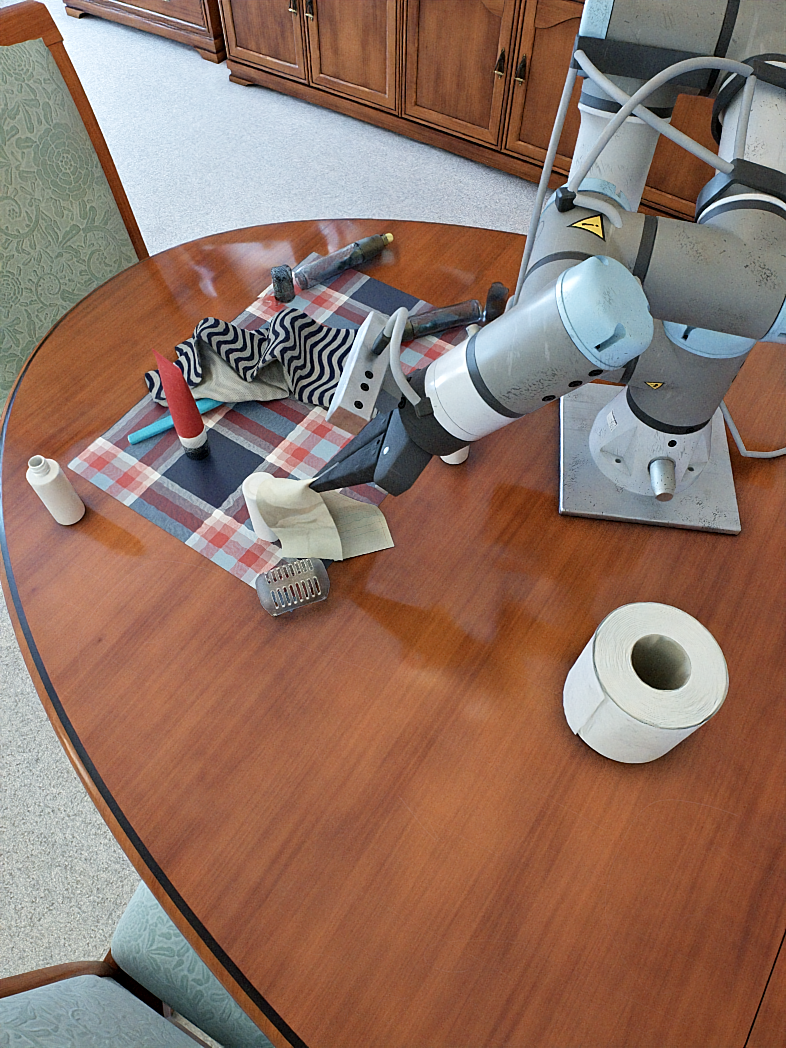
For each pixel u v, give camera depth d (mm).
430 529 748
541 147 2232
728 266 427
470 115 2291
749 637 683
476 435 481
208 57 2841
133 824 589
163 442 809
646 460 727
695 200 2073
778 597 706
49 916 1202
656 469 716
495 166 2382
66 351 889
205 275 968
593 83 535
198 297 944
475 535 744
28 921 1197
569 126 2130
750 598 705
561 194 443
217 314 926
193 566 723
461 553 732
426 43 2194
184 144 2508
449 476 785
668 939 544
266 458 797
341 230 1023
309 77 2528
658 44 498
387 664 667
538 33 1982
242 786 607
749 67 457
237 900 559
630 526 751
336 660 669
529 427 824
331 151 2480
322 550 722
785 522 754
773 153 455
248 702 647
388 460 506
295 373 826
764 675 662
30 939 1182
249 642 679
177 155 2469
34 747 1360
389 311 928
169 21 2836
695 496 759
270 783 608
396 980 530
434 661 669
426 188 2358
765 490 777
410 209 2294
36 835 1273
